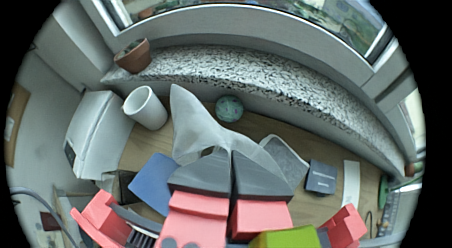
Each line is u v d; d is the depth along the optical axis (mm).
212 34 192
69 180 503
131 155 273
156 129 283
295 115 237
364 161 188
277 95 168
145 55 187
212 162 68
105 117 289
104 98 268
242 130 264
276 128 258
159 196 169
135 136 289
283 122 262
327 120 156
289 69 176
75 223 295
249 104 272
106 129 306
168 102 310
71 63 162
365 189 159
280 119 279
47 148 266
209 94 285
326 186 187
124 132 399
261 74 174
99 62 218
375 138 108
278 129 257
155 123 259
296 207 199
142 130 292
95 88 395
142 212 226
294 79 167
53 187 284
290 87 162
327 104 147
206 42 218
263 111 277
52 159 320
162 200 165
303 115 223
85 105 292
